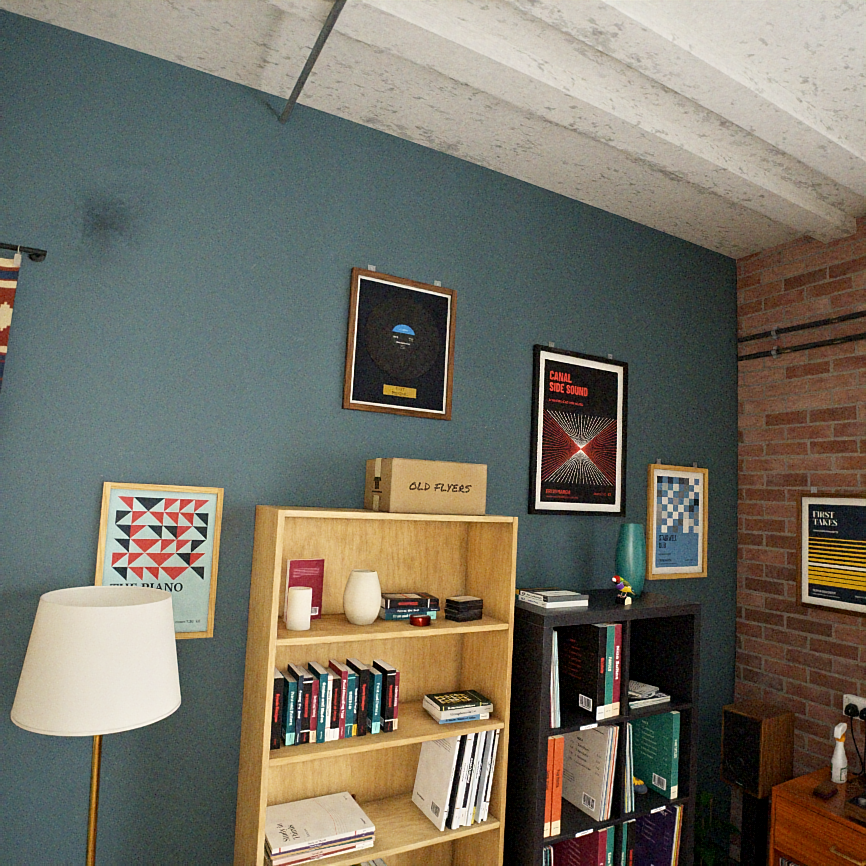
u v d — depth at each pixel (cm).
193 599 178.8
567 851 211.9
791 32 160.6
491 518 195.3
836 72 174.3
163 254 181.9
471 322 234.3
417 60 172.5
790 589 276.3
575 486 252.5
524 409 243.8
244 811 169.3
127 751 168.1
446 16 162.8
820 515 266.2
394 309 217.0
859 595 248.0
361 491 208.0
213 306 188.2
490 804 194.8
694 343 297.3
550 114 194.7
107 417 171.8
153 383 178.4
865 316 255.3
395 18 156.7
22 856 153.6
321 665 182.7
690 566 283.7
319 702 170.3
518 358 244.1
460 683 218.3
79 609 131.7
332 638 167.4
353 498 206.5
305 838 164.5
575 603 210.8
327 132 210.5
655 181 245.5
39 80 167.8
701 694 284.0
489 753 191.5
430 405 221.8
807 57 169.4
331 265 208.1
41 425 163.7
